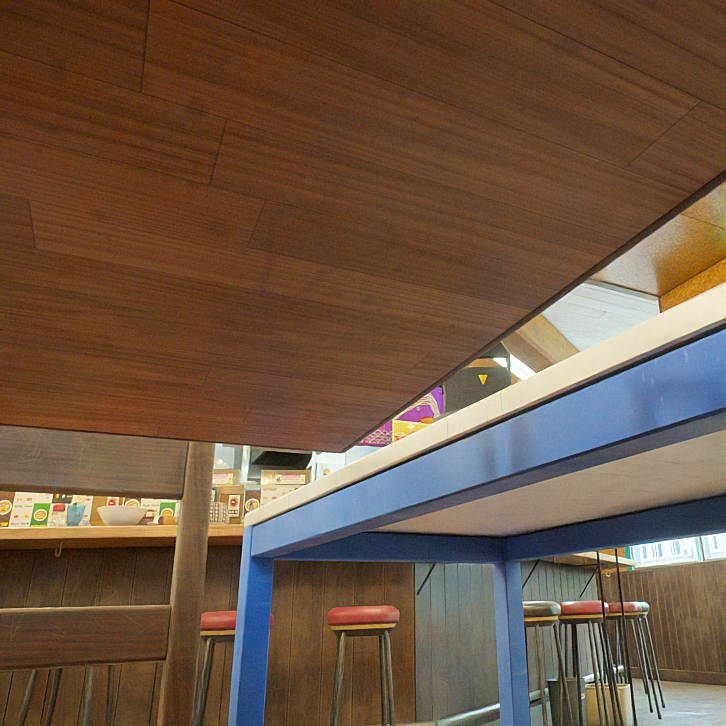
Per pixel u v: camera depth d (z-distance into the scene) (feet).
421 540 3.178
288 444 1.605
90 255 0.767
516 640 3.313
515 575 3.435
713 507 2.456
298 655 9.369
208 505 2.390
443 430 1.577
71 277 0.813
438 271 0.834
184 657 2.147
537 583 14.206
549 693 12.030
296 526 2.303
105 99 0.544
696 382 0.996
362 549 2.985
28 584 9.067
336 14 0.476
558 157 0.635
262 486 10.272
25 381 1.139
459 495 1.515
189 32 0.486
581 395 1.203
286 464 26.645
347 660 9.463
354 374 1.169
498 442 1.392
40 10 0.464
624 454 1.184
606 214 0.729
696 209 13.129
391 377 1.191
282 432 1.503
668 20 0.492
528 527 3.146
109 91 0.536
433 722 8.941
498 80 0.541
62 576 9.177
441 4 0.472
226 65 0.516
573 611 10.964
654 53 0.521
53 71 0.515
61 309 0.892
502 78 0.539
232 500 10.068
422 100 0.558
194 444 2.457
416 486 1.650
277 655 9.320
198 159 0.618
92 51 0.498
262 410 1.344
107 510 8.739
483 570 12.098
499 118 0.582
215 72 0.522
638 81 0.548
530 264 0.826
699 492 2.385
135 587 9.295
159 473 2.369
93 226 0.713
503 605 3.371
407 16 0.480
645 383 1.080
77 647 2.033
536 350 16.428
